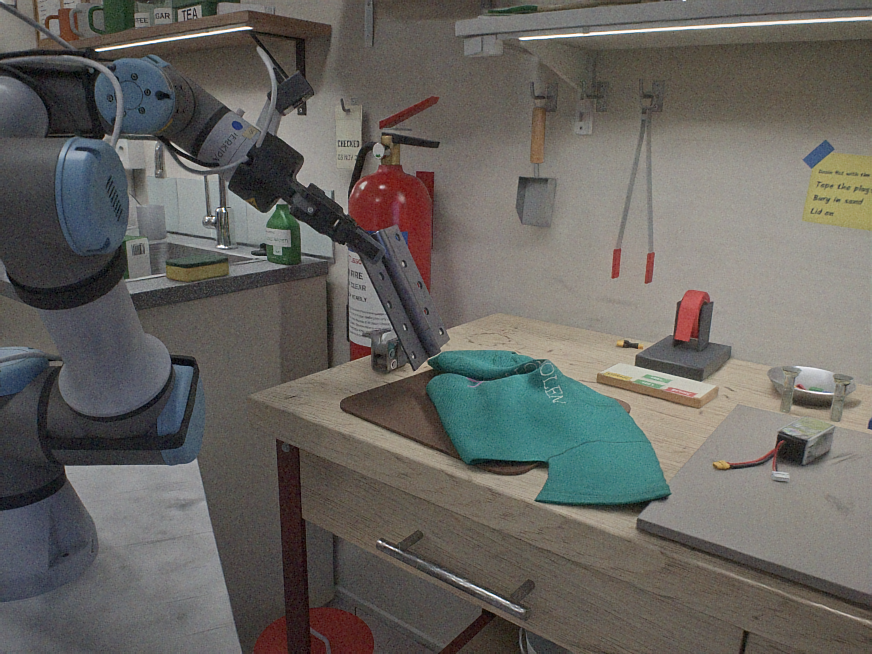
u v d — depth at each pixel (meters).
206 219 1.551
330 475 0.755
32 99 0.558
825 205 0.868
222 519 1.329
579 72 0.994
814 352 0.911
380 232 0.756
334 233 0.685
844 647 0.433
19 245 0.420
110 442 0.568
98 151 0.421
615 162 1.029
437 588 1.453
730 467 0.599
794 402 0.798
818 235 0.880
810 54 0.843
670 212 0.994
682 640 0.529
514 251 1.170
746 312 0.956
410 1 1.196
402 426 0.700
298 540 0.818
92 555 0.650
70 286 0.453
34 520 0.599
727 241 0.953
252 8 1.249
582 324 1.119
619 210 1.041
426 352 0.776
